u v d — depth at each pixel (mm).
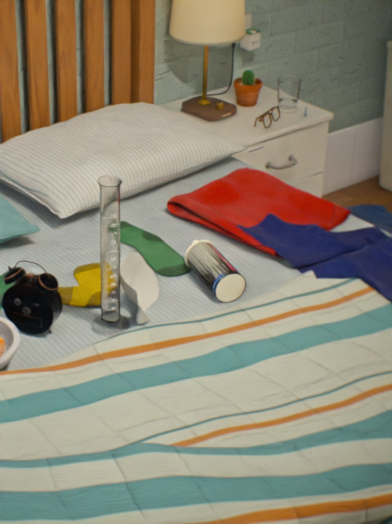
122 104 2912
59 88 2932
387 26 3743
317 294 2129
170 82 3240
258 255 2355
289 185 2579
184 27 2975
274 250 2311
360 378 1880
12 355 1960
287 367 1914
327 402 1819
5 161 2646
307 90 3626
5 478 1626
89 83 2981
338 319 2057
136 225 2498
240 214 2489
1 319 2038
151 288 2183
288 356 1943
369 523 1573
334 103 3737
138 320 2096
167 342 1977
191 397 1838
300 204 2532
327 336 2004
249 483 1612
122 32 2978
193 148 2687
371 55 3755
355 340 1988
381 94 3877
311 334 2011
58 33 2853
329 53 3617
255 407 1810
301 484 1611
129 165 2580
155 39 3140
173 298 2194
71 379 1884
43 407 1819
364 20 3656
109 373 1905
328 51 3610
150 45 3038
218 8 2925
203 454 1668
